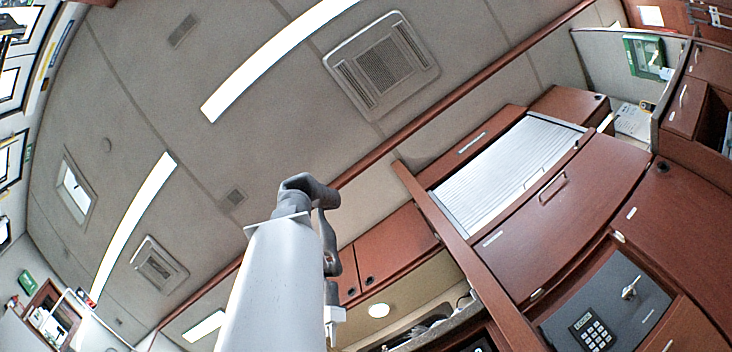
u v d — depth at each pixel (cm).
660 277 35.7
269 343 24.0
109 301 199.0
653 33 65.4
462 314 63.3
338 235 180.9
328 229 110.3
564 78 157.9
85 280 183.1
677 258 31.9
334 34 144.9
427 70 156.8
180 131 151.3
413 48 149.7
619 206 60.8
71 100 115.7
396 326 141.6
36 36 48.6
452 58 159.3
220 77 143.5
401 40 147.5
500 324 53.2
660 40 62.0
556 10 148.2
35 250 144.1
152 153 152.4
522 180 108.3
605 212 63.6
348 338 145.8
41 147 116.8
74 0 55.1
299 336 26.9
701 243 25.3
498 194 113.4
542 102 152.6
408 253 136.1
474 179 132.9
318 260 44.9
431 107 167.9
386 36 144.9
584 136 92.0
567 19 138.0
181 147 155.5
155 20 116.4
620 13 134.6
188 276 193.9
